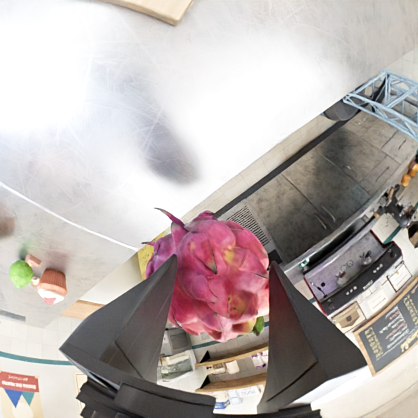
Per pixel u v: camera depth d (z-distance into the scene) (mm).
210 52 106
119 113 124
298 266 960
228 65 119
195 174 205
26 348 487
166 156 174
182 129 157
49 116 94
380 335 596
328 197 1016
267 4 70
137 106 125
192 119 152
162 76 112
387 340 524
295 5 68
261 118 171
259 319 114
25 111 76
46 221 169
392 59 97
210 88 133
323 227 958
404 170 672
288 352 51
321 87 150
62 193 154
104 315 50
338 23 75
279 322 69
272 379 55
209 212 142
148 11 60
